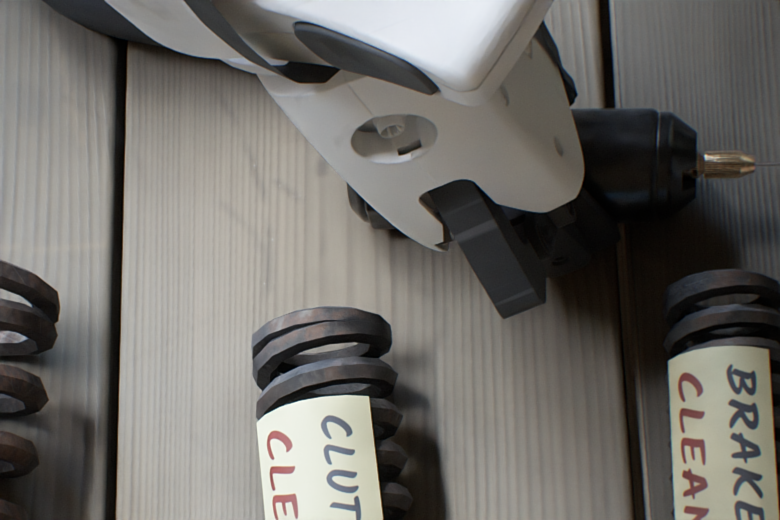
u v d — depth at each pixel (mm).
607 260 645
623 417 627
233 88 693
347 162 520
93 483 651
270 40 458
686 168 621
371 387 629
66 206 689
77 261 680
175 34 472
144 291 672
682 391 595
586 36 675
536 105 538
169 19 463
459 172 528
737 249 638
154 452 651
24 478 656
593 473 621
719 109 656
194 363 659
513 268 553
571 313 641
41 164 696
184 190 682
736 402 585
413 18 429
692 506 581
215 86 694
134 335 667
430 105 501
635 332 636
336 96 496
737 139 652
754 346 593
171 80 698
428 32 428
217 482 643
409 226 550
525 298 557
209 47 475
